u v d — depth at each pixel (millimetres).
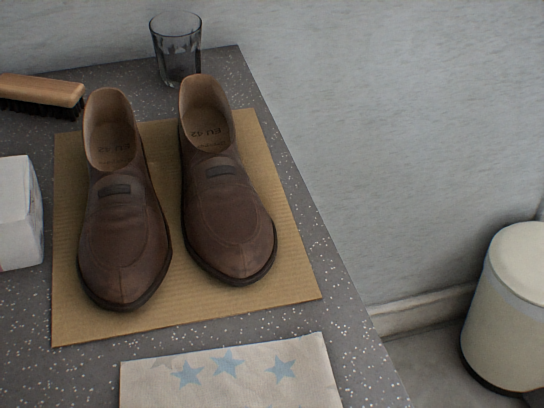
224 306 664
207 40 1027
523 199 1527
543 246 1431
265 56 1075
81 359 622
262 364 615
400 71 1174
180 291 678
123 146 809
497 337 1495
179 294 675
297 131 1201
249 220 697
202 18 999
